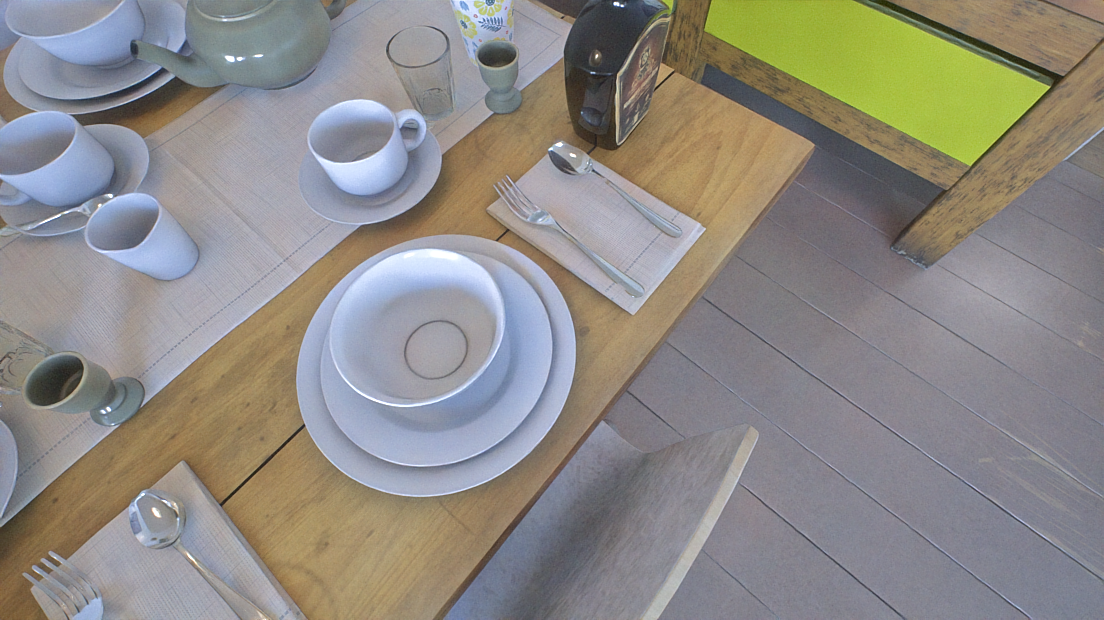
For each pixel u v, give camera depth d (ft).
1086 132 3.065
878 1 4.182
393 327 1.527
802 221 4.768
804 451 3.843
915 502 3.667
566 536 2.270
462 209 1.849
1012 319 4.280
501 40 1.921
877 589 3.432
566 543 2.237
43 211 1.842
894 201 4.846
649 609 1.065
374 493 1.419
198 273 1.751
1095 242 4.595
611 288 1.654
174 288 1.726
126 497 1.431
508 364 1.533
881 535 3.577
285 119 2.067
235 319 1.667
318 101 2.109
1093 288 4.392
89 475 1.460
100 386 1.409
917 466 3.776
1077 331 4.219
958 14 3.101
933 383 4.052
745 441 1.205
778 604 3.406
